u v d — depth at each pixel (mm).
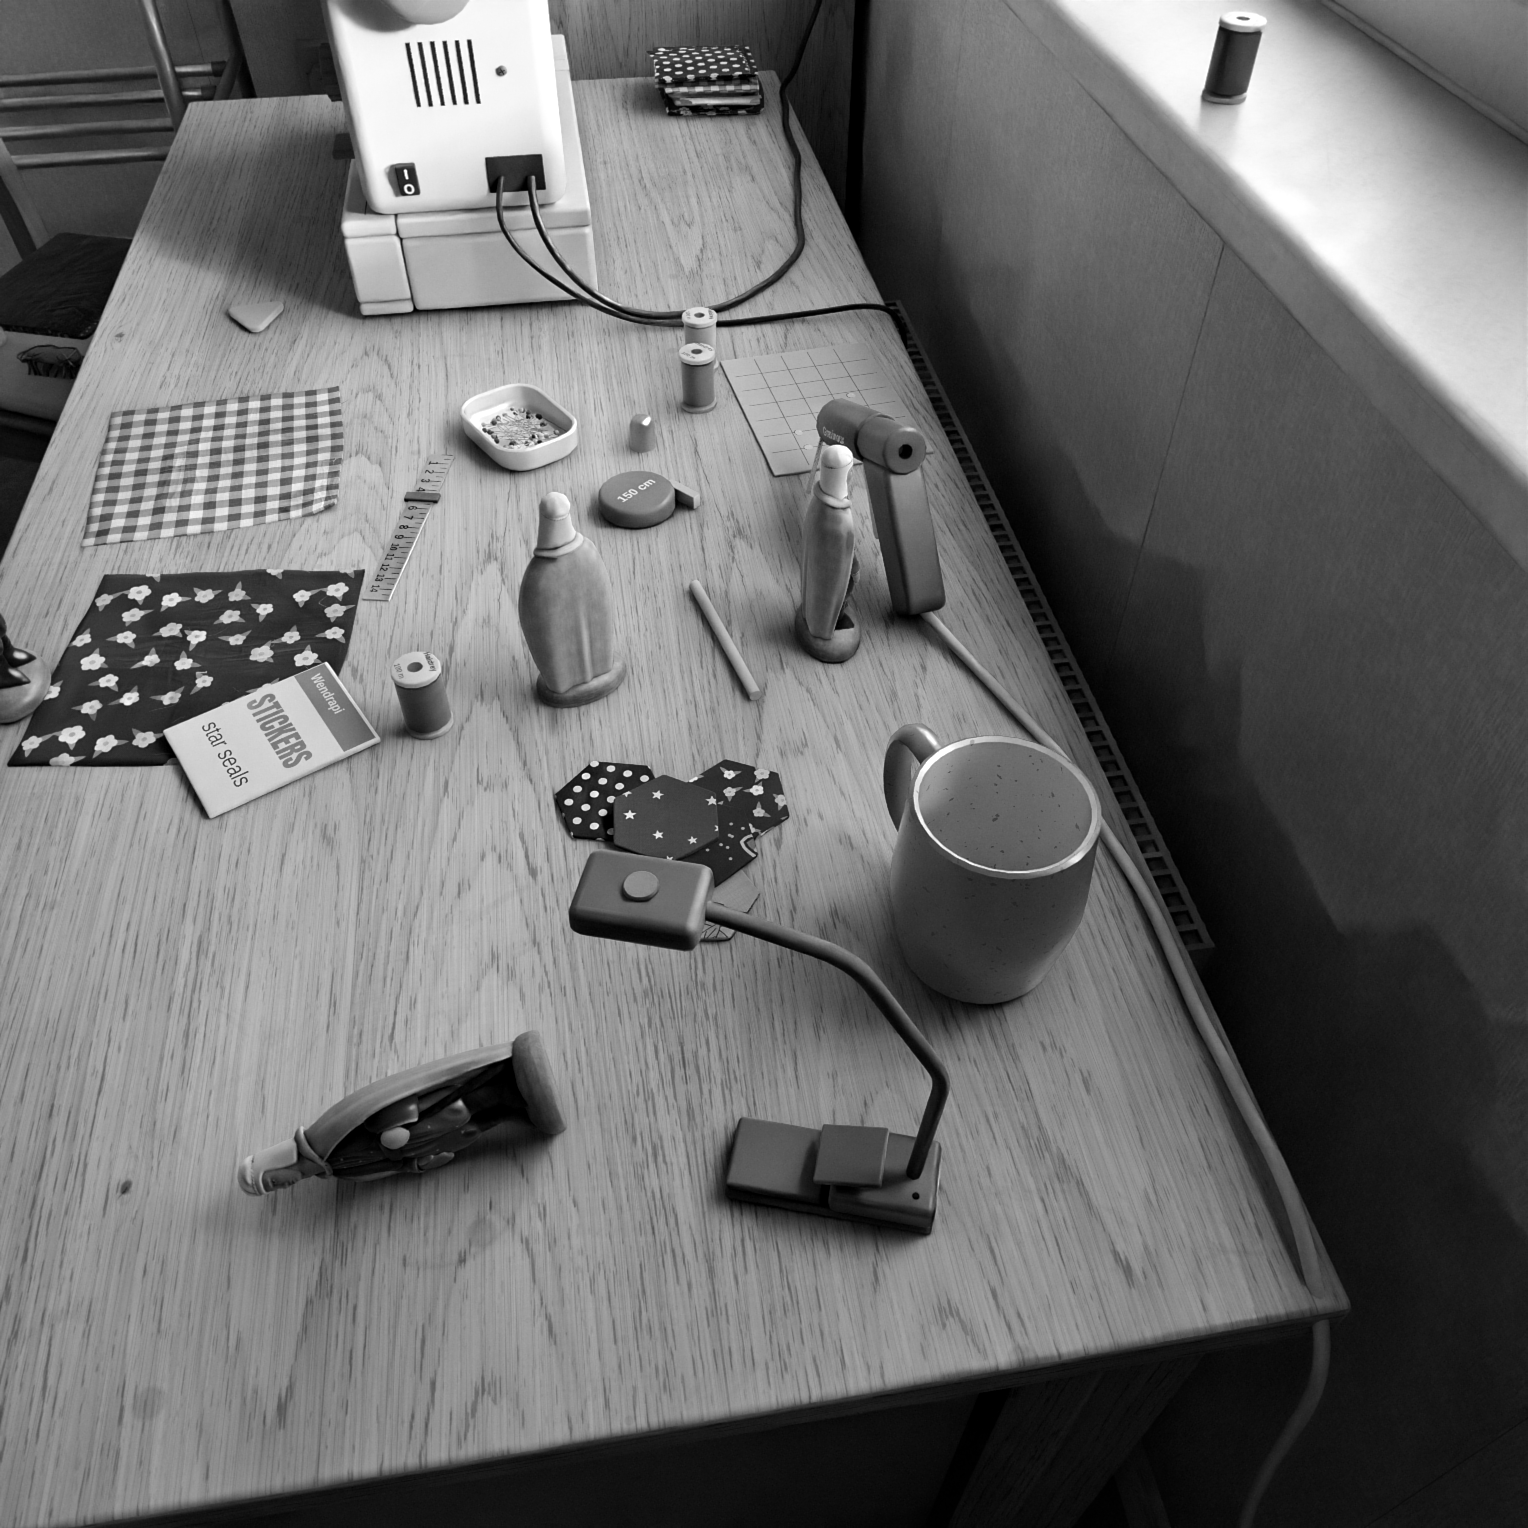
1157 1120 510
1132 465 850
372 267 924
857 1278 466
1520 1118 538
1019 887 476
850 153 1553
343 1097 515
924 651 702
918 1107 513
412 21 792
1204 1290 463
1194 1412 929
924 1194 469
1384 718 602
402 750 649
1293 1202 476
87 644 699
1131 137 729
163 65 1637
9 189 1628
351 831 611
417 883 590
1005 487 1117
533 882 591
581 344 932
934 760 514
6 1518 411
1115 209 830
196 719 655
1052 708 672
